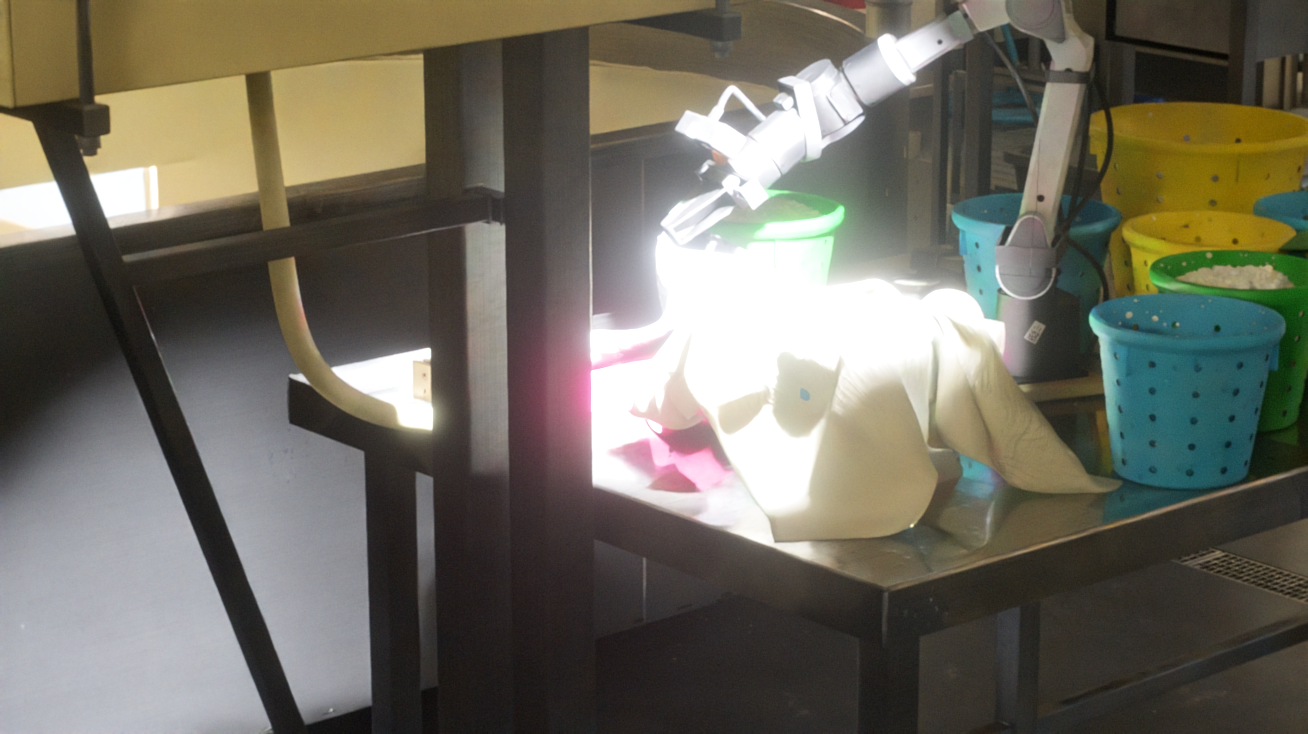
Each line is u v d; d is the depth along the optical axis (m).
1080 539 2.896
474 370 2.972
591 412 2.919
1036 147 3.384
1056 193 3.391
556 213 2.843
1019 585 2.853
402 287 4.345
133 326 2.669
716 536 2.899
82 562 4.098
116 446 4.096
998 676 4.130
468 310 2.953
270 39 2.105
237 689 4.301
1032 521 3.014
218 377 4.178
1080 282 3.558
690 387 3.041
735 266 3.395
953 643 5.089
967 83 6.780
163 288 4.094
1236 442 3.108
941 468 3.178
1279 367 3.282
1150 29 6.446
